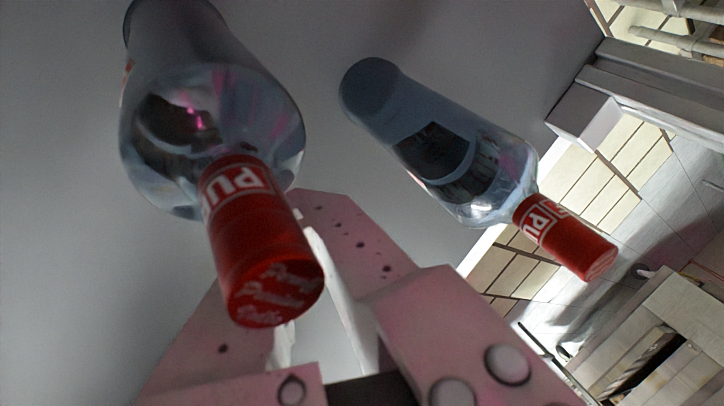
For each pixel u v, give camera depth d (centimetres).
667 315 294.8
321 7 18.4
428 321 5.9
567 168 185.1
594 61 30.7
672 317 292.3
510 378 5.1
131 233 20.3
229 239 5.4
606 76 28.8
